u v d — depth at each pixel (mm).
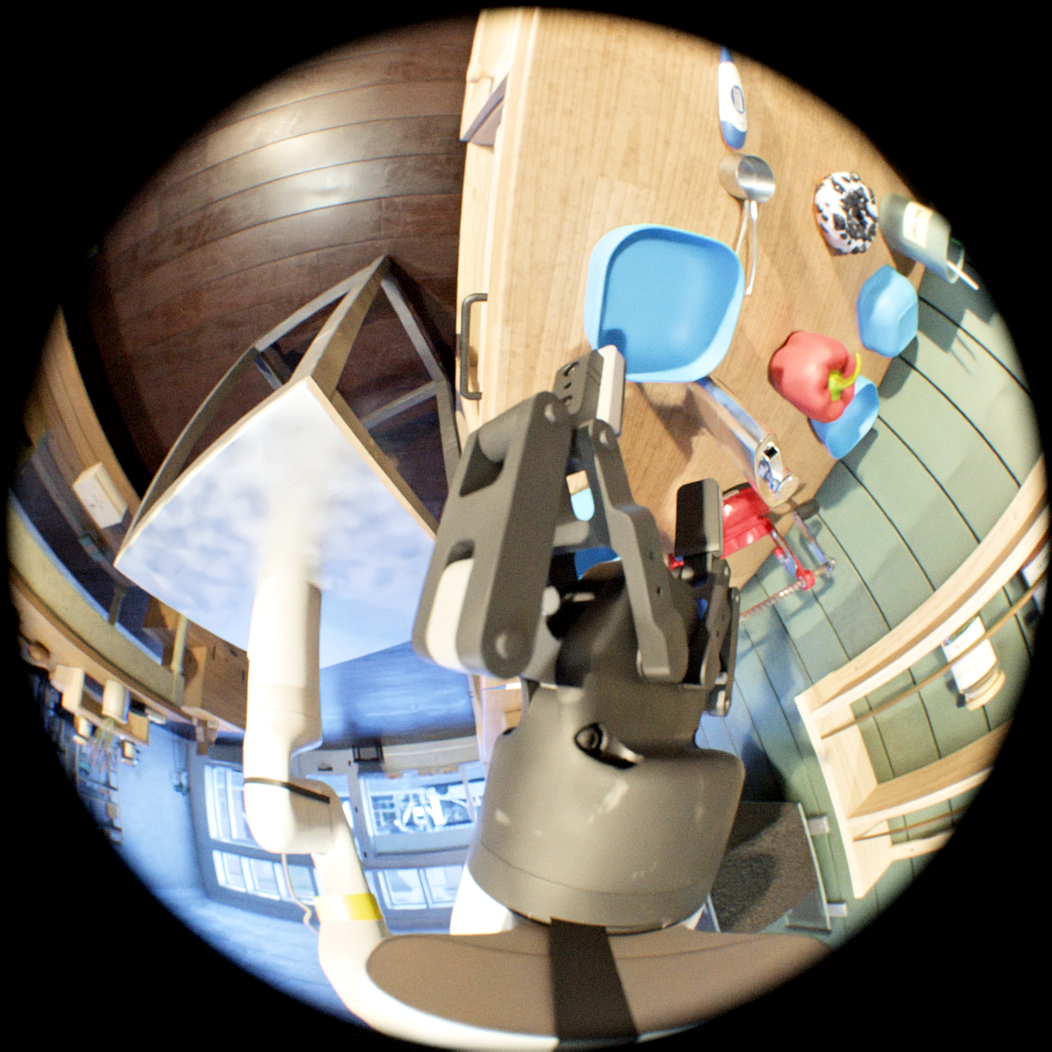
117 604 941
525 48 66
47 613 281
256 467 283
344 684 2797
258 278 676
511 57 142
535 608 65
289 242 638
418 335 873
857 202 110
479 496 74
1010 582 133
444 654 64
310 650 375
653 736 88
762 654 609
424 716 3985
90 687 531
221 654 1413
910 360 249
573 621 95
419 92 401
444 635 64
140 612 1465
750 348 255
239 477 283
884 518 345
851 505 403
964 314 135
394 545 413
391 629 555
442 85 397
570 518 106
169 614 1157
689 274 192
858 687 307
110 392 628
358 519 369
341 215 638
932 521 263
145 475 932
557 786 67
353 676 2696
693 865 53
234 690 1445
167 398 787
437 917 3275
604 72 80
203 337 718
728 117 92
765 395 299
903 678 296
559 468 77
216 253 551
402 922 3086
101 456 600
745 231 157
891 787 242
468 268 779
